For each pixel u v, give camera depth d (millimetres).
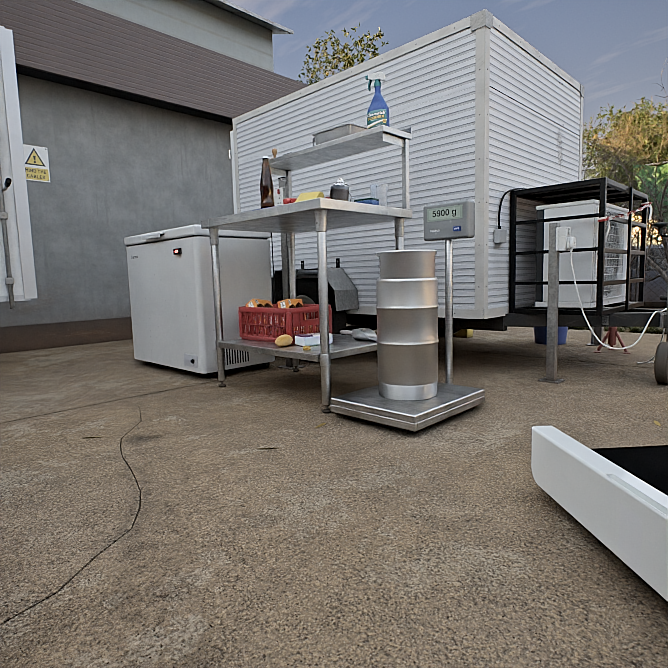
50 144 4190
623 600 807
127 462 1492
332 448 1564
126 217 4689
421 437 1646
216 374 2855
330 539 1021
